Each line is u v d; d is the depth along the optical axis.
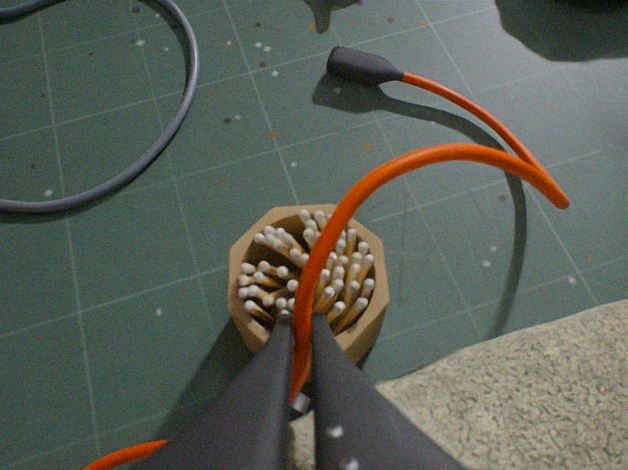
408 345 0.203
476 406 0.146
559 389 0.147
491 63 0.265
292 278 0.175
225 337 0.207
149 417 0.194
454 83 0.260
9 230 0.230
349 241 0.174
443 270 0.217
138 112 0.257
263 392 0.100
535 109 0.251
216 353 0.204
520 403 0.146
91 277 0.219
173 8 0.281
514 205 0.229
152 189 0.237
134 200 0.235
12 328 0.211
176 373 0.201
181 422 0.193
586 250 0.219
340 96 0.258
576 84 0.257
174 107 0.258
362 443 0.084
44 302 0.215
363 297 0.160
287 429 0.095
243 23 0.281
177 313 0.212
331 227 0.131
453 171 0.237
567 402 0.145
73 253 0.225
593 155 0.239
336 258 0.164
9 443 0.192
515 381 0.150
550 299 0.210
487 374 0.154
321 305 0.167
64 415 0.195
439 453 0.082
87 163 0.245
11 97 0.263
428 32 0.275
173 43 0.276
